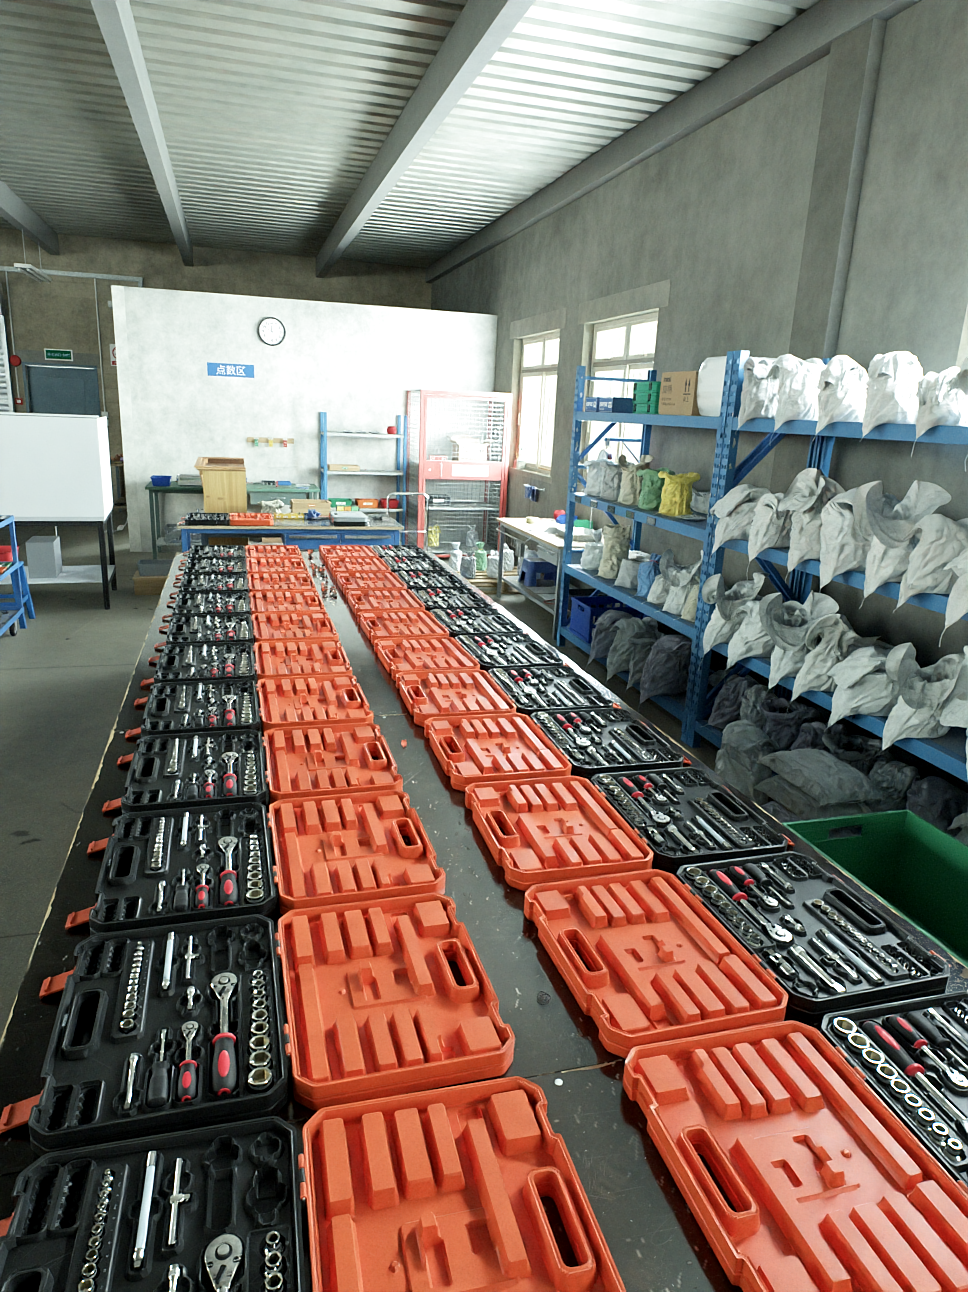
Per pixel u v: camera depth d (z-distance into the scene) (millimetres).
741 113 5074
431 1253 978
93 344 11925
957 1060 1286
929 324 3765
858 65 4022
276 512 7812
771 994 1404
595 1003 1374
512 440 9580
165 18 4766
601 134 6403
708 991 1406
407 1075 1211
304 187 8450
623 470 5444
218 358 9129
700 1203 1035
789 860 1847
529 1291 936
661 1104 1198
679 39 4738
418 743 2499
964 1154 1122
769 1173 1072
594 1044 1336
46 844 3277
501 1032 1303
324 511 7673
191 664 3013
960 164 3578
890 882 2349
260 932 1514
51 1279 909
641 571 5154
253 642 3376
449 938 1553
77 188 8857
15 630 6014
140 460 9197
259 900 1606
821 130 4286
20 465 6368
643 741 2480
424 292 12951
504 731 2538
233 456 9448
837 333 4321
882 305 4032
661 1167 1122
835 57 4171
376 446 9849
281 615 3738
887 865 2328
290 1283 917
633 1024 1326
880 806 3299
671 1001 1395
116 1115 1127
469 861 1860
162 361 8988
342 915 1598
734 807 2098
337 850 1848
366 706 2656
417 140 5837
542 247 8347
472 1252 973
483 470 9471
